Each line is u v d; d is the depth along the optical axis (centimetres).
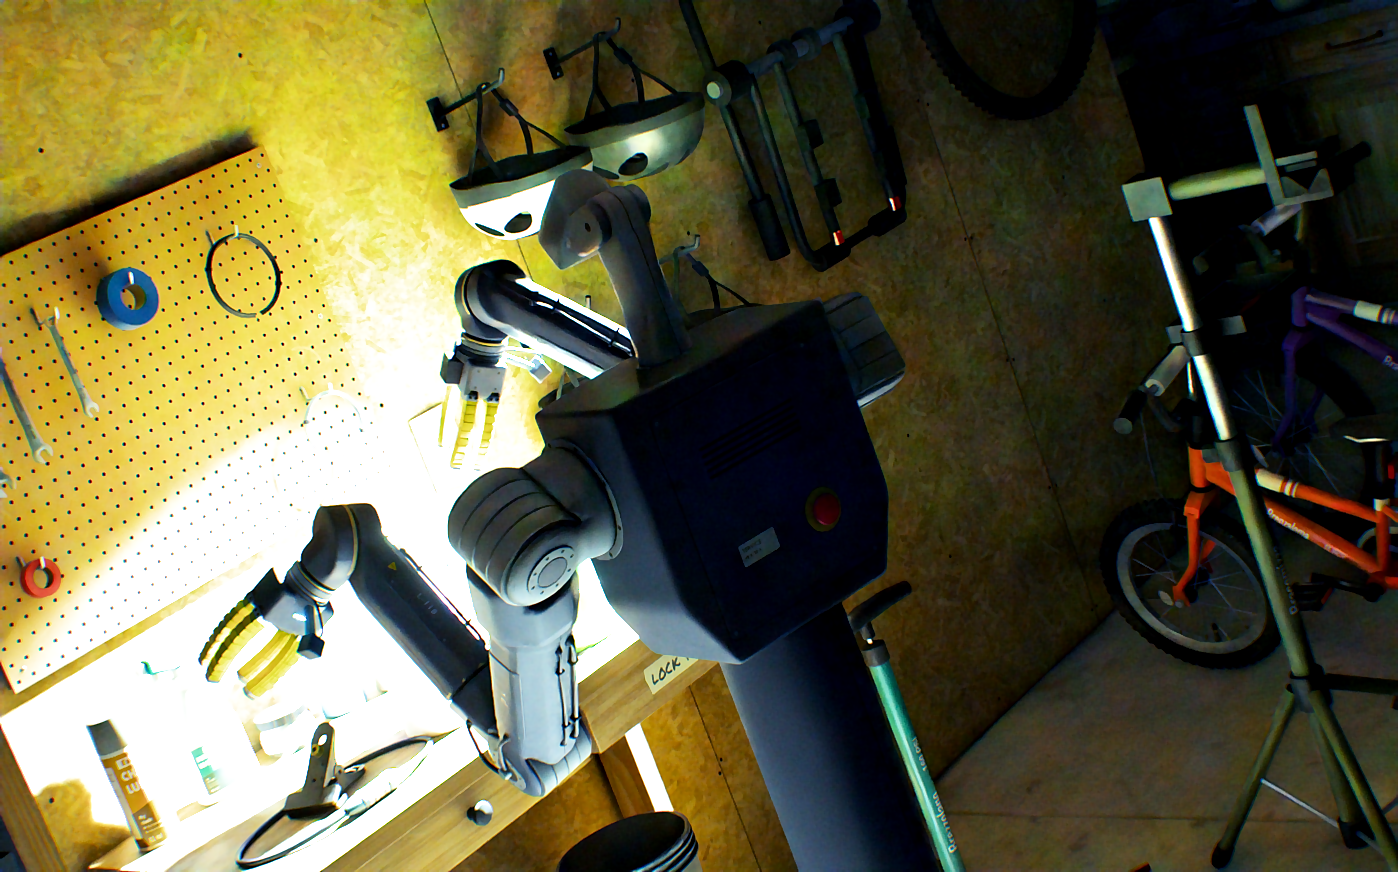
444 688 271.5
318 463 355.3
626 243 236.6
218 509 341.3
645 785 386.2
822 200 436.3
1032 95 507.6
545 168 382.8
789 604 238.6
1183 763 425.6
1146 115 685.1
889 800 246.4
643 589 236.0
